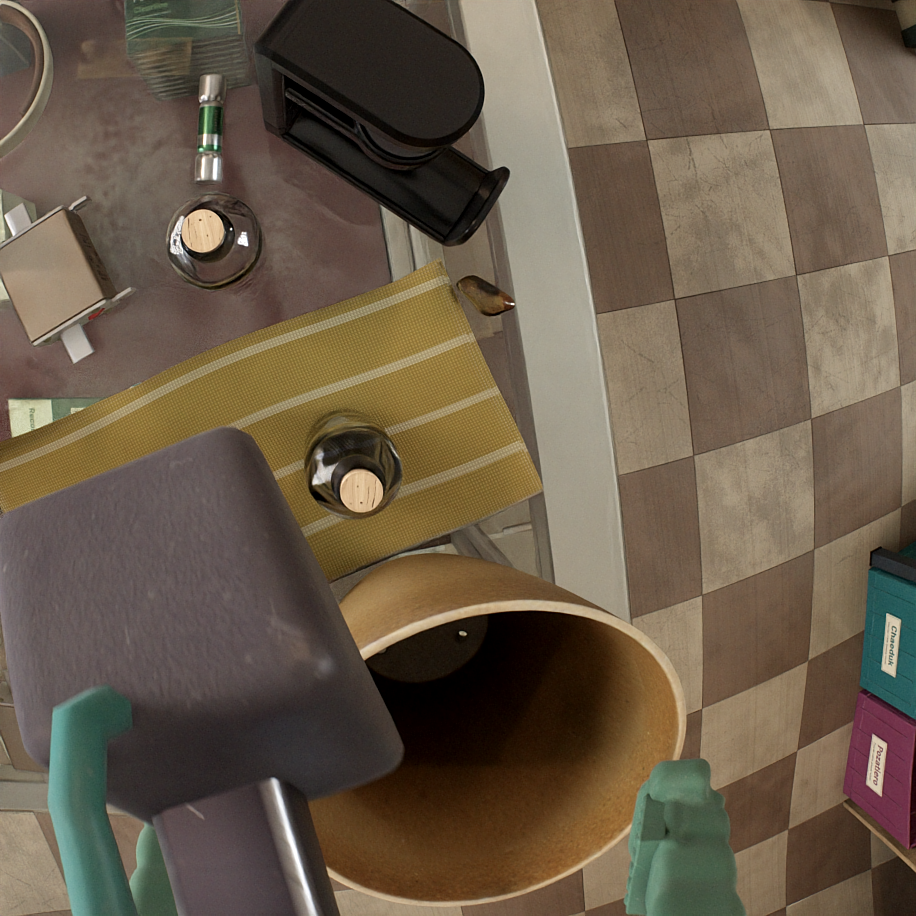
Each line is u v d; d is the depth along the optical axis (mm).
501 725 331
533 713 324
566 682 316
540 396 399
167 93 812
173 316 833
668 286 1409
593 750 280
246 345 369
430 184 371
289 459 371
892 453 1485
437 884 232
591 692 298
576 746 290
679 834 123
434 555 323
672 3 1431
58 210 334
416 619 221
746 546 1423
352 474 274
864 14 1512
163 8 669
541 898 1347
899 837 1257
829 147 1475
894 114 1512
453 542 853
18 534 50
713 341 1419
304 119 365
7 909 1175
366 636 225
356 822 258
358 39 257
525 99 403
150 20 667
